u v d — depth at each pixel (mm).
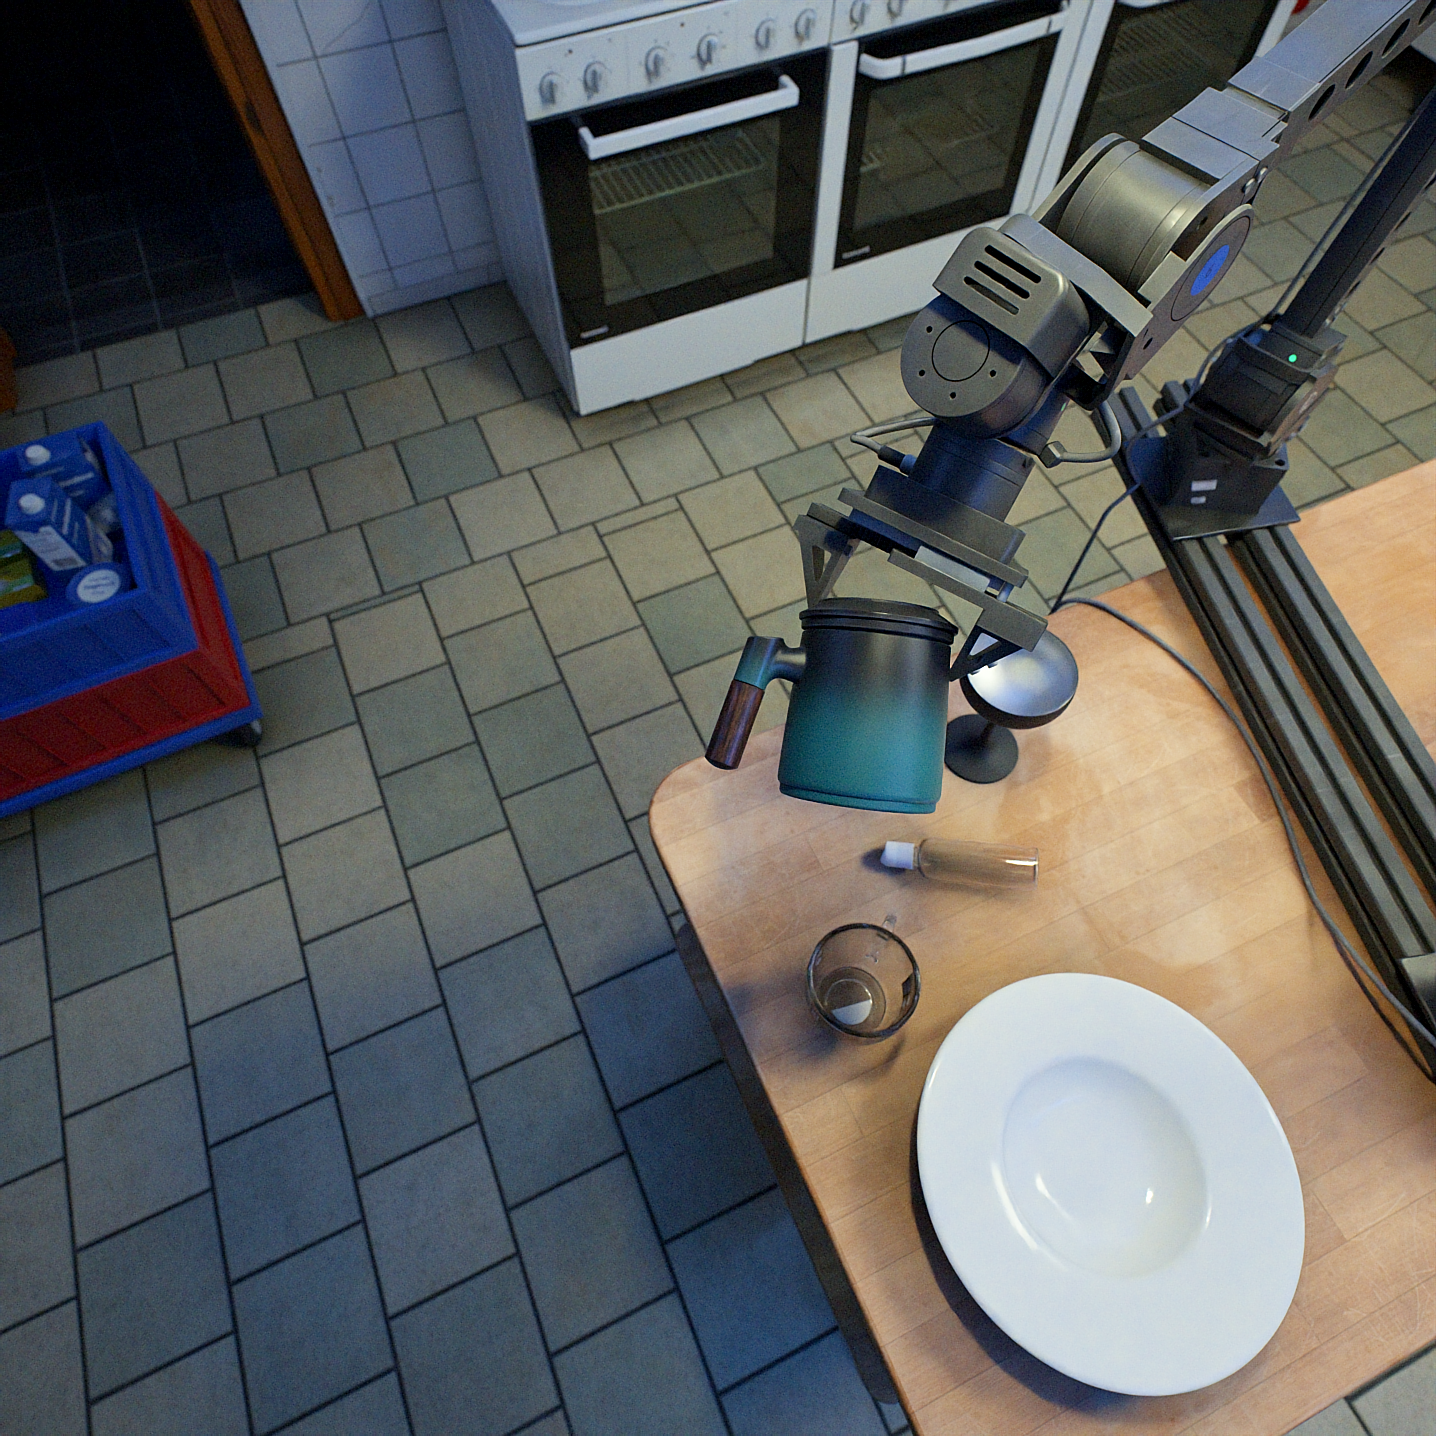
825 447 2250
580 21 1555
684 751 1854
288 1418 1343
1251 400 834
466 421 2296
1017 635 475
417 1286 1418
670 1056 1575
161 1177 1492
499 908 1700
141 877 1733
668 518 2145
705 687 1925
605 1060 1572
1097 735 898
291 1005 1619
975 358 413
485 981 1637
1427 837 811
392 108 2108
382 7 1953
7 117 2922
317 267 2343
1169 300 428
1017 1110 714
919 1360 659
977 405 414
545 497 2177
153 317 2482
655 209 2202
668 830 852
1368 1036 764
